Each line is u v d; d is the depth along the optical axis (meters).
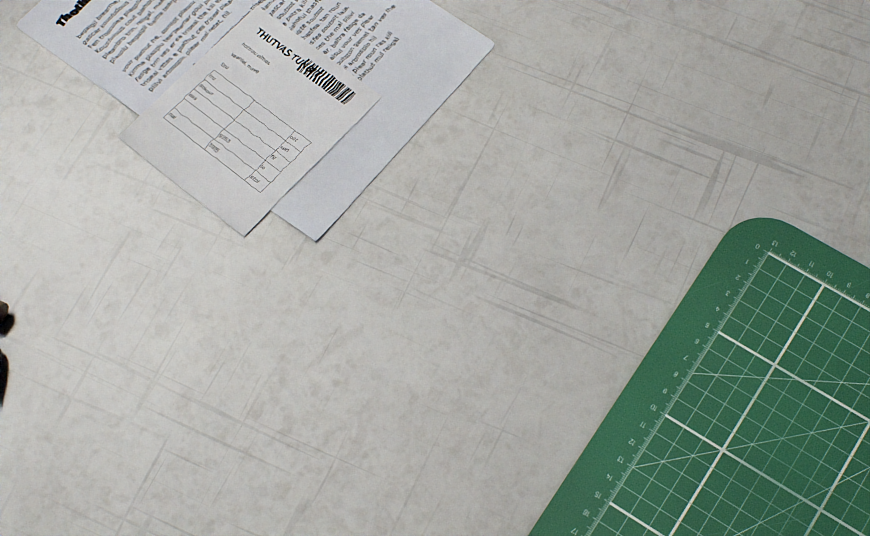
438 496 0.637
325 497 0.637
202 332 0.672
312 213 0.697
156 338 0.671
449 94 0.726
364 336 0.670
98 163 0.711
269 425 0.652
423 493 0.638
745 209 0.697
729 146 0.713
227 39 0.741
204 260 0.688
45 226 0.696
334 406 0.656
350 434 0.650
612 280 0.682
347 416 0.654
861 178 0.704
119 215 0.699
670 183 0.704
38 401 0.658
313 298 0.679
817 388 0.655
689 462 0.640
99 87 0.730
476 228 0.694
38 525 0.633
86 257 0.689
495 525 0.631
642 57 0.736
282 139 0.715
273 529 0.631
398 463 0.644
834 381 0.656
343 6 0.750
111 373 0.663
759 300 0.674
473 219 0.696
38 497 0.638
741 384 0.656
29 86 0.731
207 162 0.710
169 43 0.741
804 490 0.634
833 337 0.665
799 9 0.748
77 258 0.689
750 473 0.638
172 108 0.723
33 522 0.633
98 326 0.674
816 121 0.718
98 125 0.721
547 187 0.704
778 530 0.627
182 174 0.707
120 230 0.695
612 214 0.697
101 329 0.673
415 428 0.651
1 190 0.705
